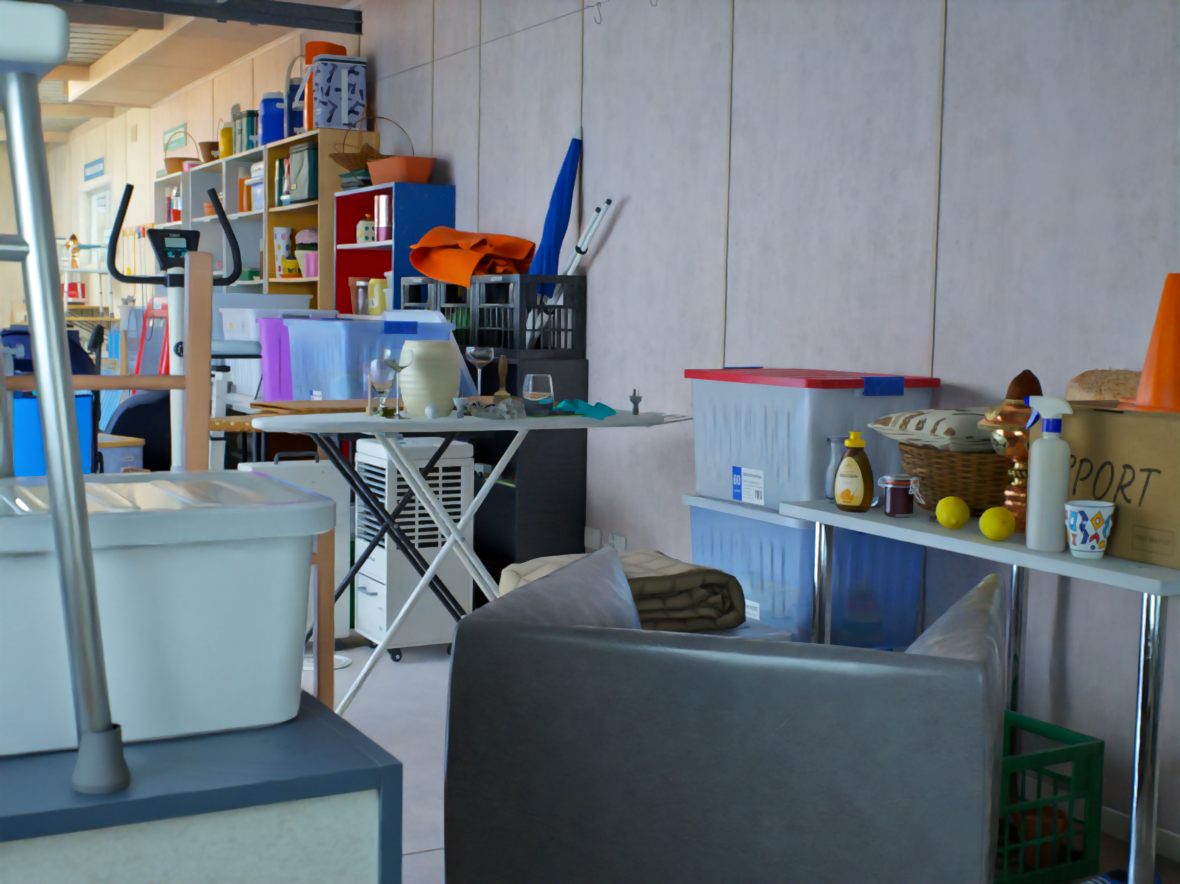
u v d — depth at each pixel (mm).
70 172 14774
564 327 5567
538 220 5736
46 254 1039
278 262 7807
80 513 1053
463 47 6319
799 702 1844
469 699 1979
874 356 3995
